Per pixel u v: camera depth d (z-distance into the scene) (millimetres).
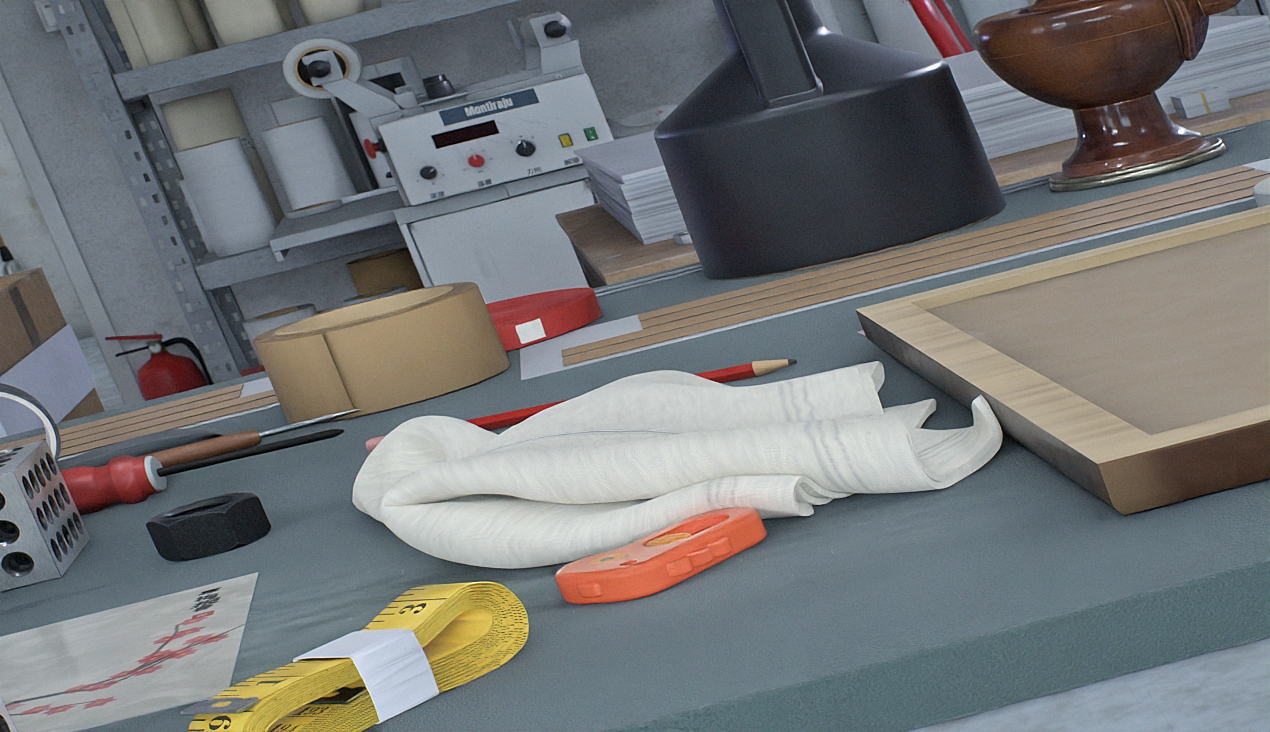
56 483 1109
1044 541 732
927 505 810
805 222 1428
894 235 1427
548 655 742
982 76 2799
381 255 5846
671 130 1459
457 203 4638
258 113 6214
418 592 747
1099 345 924
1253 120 2518
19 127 6176
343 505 1062
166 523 1021
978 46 1488
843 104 1417
